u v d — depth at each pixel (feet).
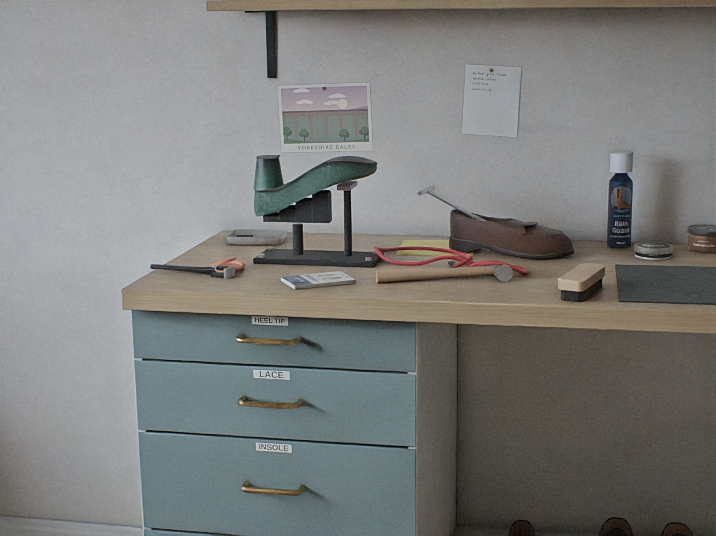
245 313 7.439
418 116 8.954
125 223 9.607
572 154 8.784
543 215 8.920
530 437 9.244
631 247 8.610
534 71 8.715
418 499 7.649
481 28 8.727
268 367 7.624
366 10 8.867
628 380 8.997
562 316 7.042
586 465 9.201
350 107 9.039
